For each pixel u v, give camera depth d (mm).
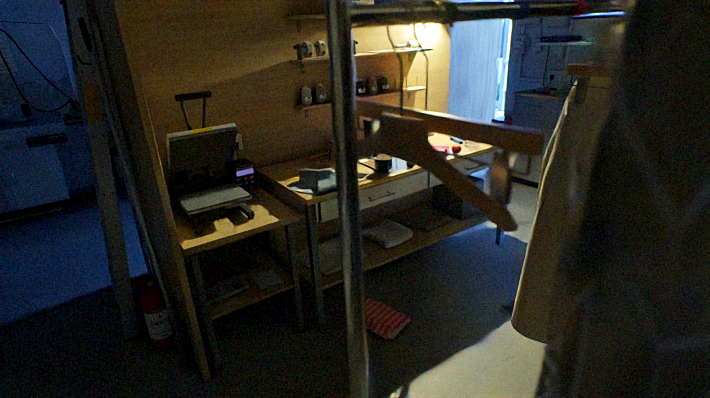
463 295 2581
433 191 3199
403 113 607
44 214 4109
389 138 578
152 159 1605
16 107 4031
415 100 3070
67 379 2100
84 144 4434
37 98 4100
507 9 590
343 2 444
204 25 2128
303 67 2494
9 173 3722
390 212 3263
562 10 661
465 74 5509
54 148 4047
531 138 447
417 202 3402
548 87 4131
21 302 2740
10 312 2644
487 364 2058
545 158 1204
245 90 2344
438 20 530
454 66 5356
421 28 2907
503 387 1926
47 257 3291
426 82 560
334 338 2282
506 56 7215
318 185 2093
